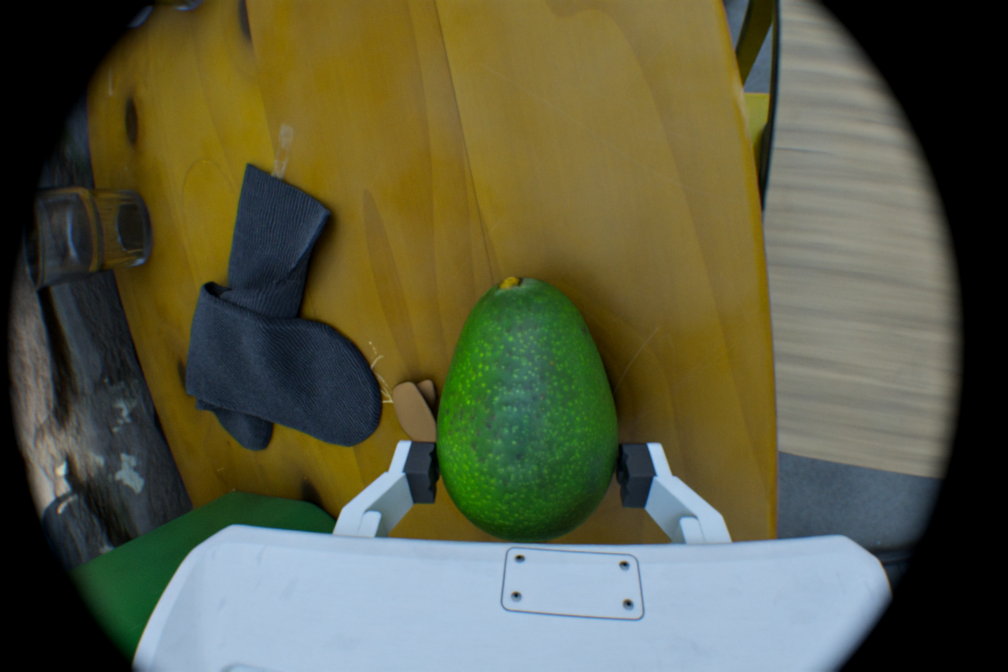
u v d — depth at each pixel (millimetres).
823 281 269
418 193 191
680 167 146
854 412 279
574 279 172
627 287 164
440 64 171
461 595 101
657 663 84
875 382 268
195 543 243
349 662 88
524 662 87
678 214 150
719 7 126
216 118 234
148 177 278
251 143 227
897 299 250
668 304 160
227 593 101
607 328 172
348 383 235
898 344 256
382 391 232
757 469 160
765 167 277
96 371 321
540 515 132
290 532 119
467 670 86
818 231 262
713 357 157
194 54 230
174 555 230
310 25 192
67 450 291
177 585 100
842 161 245
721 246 147
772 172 266
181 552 233
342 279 223
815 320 277
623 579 101
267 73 210
